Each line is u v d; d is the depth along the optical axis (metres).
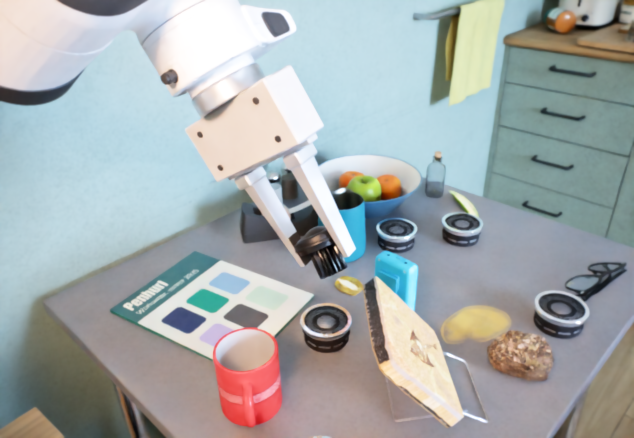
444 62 1.624
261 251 1.027
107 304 0.903
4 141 0.818
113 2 0.347
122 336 0.834
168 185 1.059
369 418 0.690
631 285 0.908
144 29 0.418
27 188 0.867
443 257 0.993
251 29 0.441
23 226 0.883
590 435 1.526
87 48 0.380
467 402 0.707
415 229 1.010
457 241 1.014
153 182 1.032
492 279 0.932
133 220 1.030
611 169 1.778
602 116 1.733
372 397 0.718
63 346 1.015
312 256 0.497
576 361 0.764
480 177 2.092
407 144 1.634
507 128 1.976
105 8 0.346
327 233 0.480
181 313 0.868
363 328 0.834
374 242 1.043
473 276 0.941
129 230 1.031
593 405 1.615
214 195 1.153
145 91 0.955
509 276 0.938
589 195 1.863
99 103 0.903
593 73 1.684
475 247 1.018
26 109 0.825
